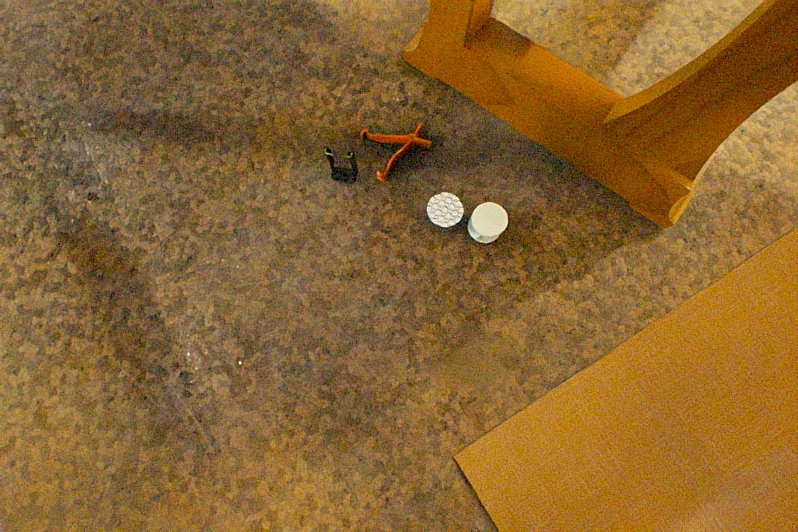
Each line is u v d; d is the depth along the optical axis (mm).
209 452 514
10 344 539
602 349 541
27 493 504
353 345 541
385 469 511
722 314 546
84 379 531
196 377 532
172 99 612
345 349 540
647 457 510
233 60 625
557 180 588
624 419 519
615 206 581
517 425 517
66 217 575
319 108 610
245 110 609
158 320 546
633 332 545
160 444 516
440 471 510
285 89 616
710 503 500
